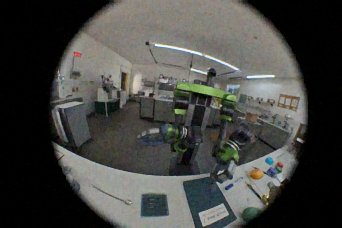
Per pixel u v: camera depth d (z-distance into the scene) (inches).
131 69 208.00
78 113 34.04
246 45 54.94
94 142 46.87
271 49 39.88
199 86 24.64
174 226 4.42
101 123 76.04
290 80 59.27
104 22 36.86
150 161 49.16
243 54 72.76
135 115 123.81
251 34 38.26
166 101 103.58
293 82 54.72
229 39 57.52
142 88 222.07
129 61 180.57
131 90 227.62
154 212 5.68
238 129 10.60
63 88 31.24
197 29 56.65
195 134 13.22
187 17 43.11
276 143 67.75
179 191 9.22
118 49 104.48
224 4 23.05
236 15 27.90
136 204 6.12
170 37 77.20
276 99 88.19
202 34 62.79
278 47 32.07
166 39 82.28
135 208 5.59
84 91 71.90
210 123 122.63
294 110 56.07
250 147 78.31
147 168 43.12
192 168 39.03
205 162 55.53
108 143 52.42
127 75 197.17
